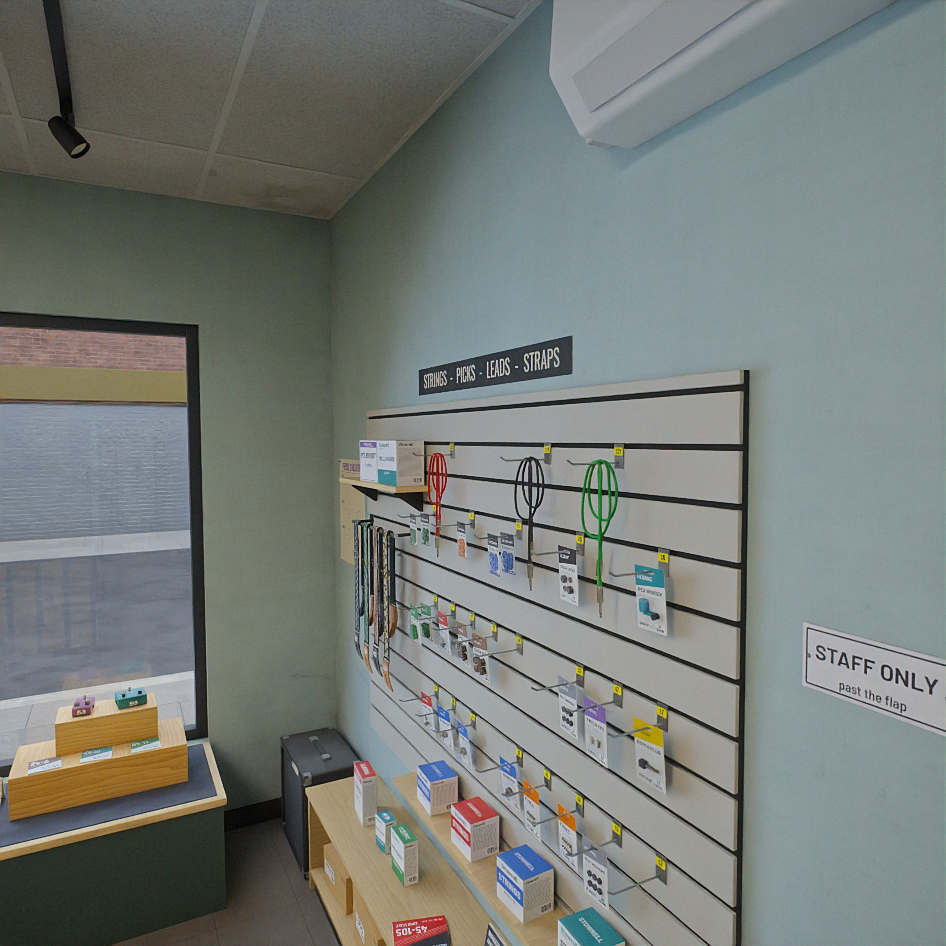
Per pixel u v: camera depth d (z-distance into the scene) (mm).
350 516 3090
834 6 912
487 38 1794
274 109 2176
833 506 1004
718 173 1177
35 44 1811
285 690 3258
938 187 865
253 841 3075
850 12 925
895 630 929
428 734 2328
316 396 3272
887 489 933
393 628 2398
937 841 888
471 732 2021
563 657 1606
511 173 1781
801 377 1045
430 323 2261
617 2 1095
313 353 3257
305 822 2790
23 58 1877
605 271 1453
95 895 2419
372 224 2735
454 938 1910
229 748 3146
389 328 2598
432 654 2260
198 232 2995
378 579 2714
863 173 951
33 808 2477
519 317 1765
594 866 1405
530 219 1707
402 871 2135
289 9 1668
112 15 1689
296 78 1989
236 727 3157
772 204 1083
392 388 2587
